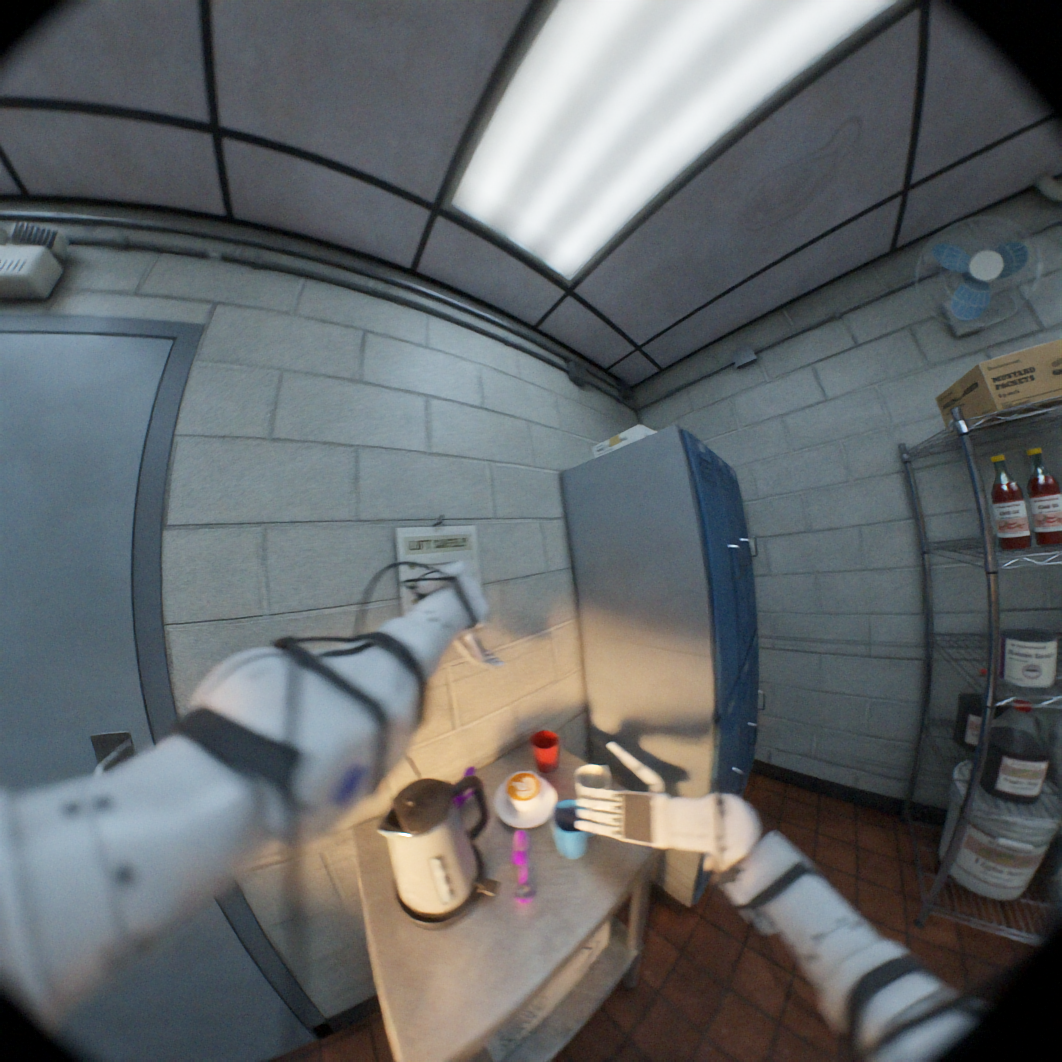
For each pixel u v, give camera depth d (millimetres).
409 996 125
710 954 305
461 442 765
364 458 596
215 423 410
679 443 609
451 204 533
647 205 531
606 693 812
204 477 392
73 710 183
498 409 874
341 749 111
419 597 423
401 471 646
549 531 920
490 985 145
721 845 172
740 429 1095
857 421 675
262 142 267
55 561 207
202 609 362
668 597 647
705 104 252
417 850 264
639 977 303
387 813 309
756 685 929
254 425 458
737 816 195
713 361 1157
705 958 299
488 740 654
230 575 402
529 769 592
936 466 459
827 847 445
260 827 77
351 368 600
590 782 485
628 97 274
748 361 983
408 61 202
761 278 710
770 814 687
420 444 688
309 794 89
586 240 672
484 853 361
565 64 224
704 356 1192
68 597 215
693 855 474
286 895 287
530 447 933
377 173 417
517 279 818
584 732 875
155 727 264
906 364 489
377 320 656
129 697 251
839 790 599
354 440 586
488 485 798
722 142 321
